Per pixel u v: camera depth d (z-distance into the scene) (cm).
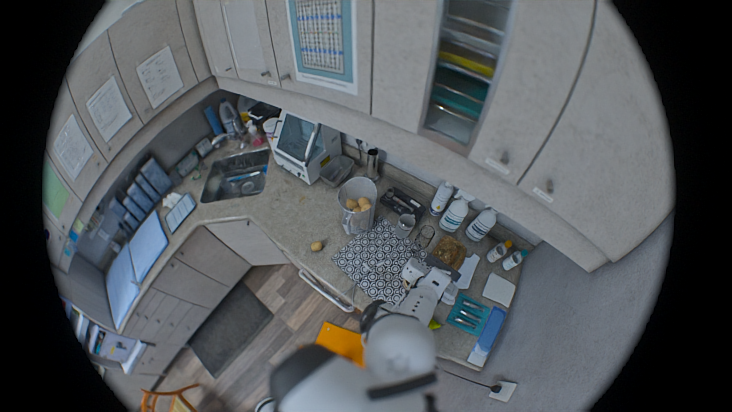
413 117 41.0
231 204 102.6
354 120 55.0
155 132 72.2
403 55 32.0
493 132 31.5
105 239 63.3
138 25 27.4
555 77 17.0
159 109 67.4
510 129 28.7
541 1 10.1
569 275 39.4
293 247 88.9
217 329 127.7
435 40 26.3
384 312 36.4
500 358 47.8
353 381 14.8
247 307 145.0
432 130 40.5
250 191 133.6
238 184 138.1
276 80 58.6
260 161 137.6
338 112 56.4
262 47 50.2
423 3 22.2
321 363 16.0
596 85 11.6
